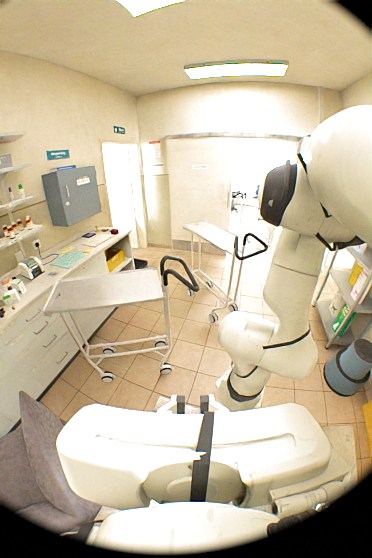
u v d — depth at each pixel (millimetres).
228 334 382
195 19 783
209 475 58
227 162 2502
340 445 244
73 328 1451
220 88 2045
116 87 2047
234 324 385
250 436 84
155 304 2257
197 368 1447
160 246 3709
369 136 60
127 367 1486
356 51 562
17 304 988
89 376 1382
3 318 861
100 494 52
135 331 1879
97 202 1876
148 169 3081
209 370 1415
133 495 51
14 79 868
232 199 5665
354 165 74
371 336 998
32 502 251
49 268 1409
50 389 1211
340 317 1325
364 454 394
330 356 1247
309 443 60
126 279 1216
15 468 366
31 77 993
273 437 78
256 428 90
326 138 92
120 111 2272
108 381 1327
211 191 2801
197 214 3068
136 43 1094
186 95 2266
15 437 528
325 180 101
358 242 195
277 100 1830
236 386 421
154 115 2589
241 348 355
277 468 51
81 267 1507
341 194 90
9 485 276
